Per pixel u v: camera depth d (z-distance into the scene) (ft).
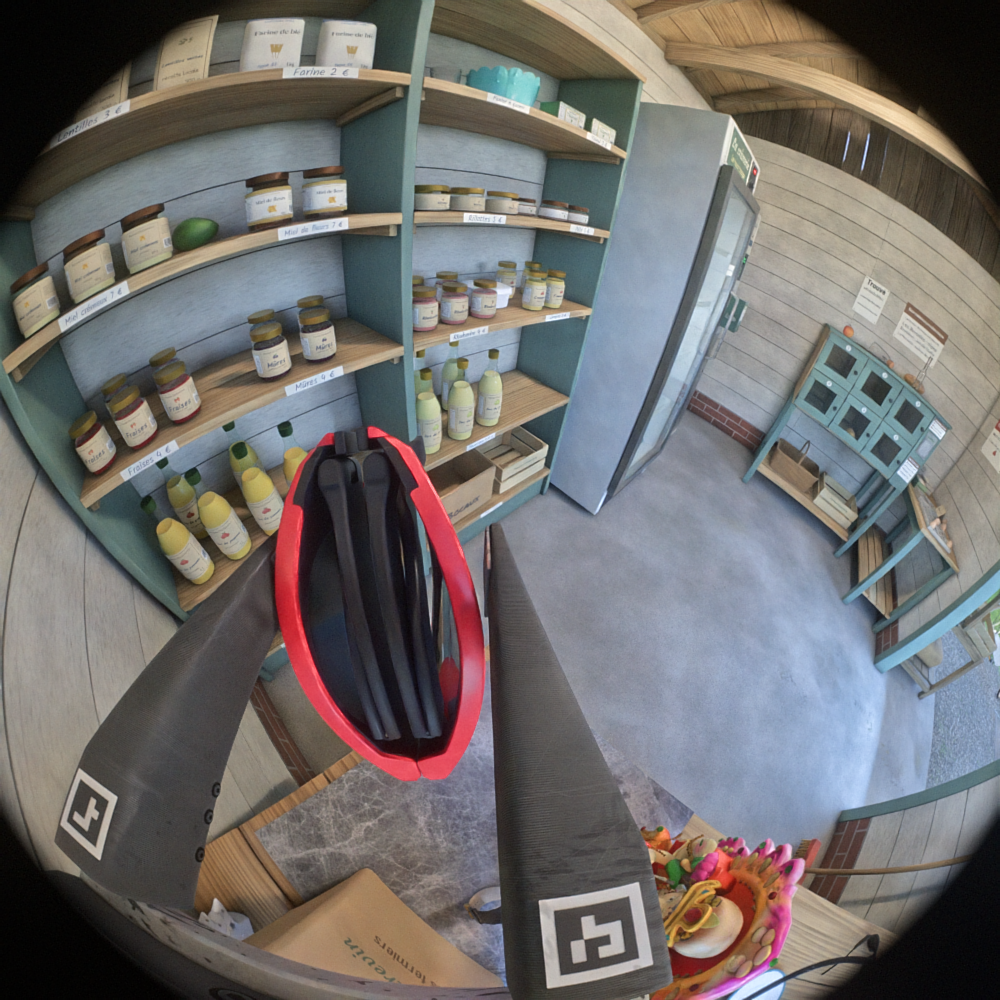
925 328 3.239
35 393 0.697
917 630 3.333
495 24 0.949
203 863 0.558
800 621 4.861
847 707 3.656
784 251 5.123
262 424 2.869
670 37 1.597
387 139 1.355
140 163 0.665
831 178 3.070
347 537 0.263
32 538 0.681
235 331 2.154
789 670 4.221
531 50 1.372
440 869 0.791
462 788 1.009
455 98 1.258
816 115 2.115
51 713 0.423
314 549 0.285
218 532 2.166
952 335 2.674
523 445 5.752
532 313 3.249
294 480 0.257
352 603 0.264
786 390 6.939
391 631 0.270
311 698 0.265
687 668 4.269
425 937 0.540
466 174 2.524
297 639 0.258
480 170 2.571
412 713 0.283
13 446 0.591
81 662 0.772
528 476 5.515
